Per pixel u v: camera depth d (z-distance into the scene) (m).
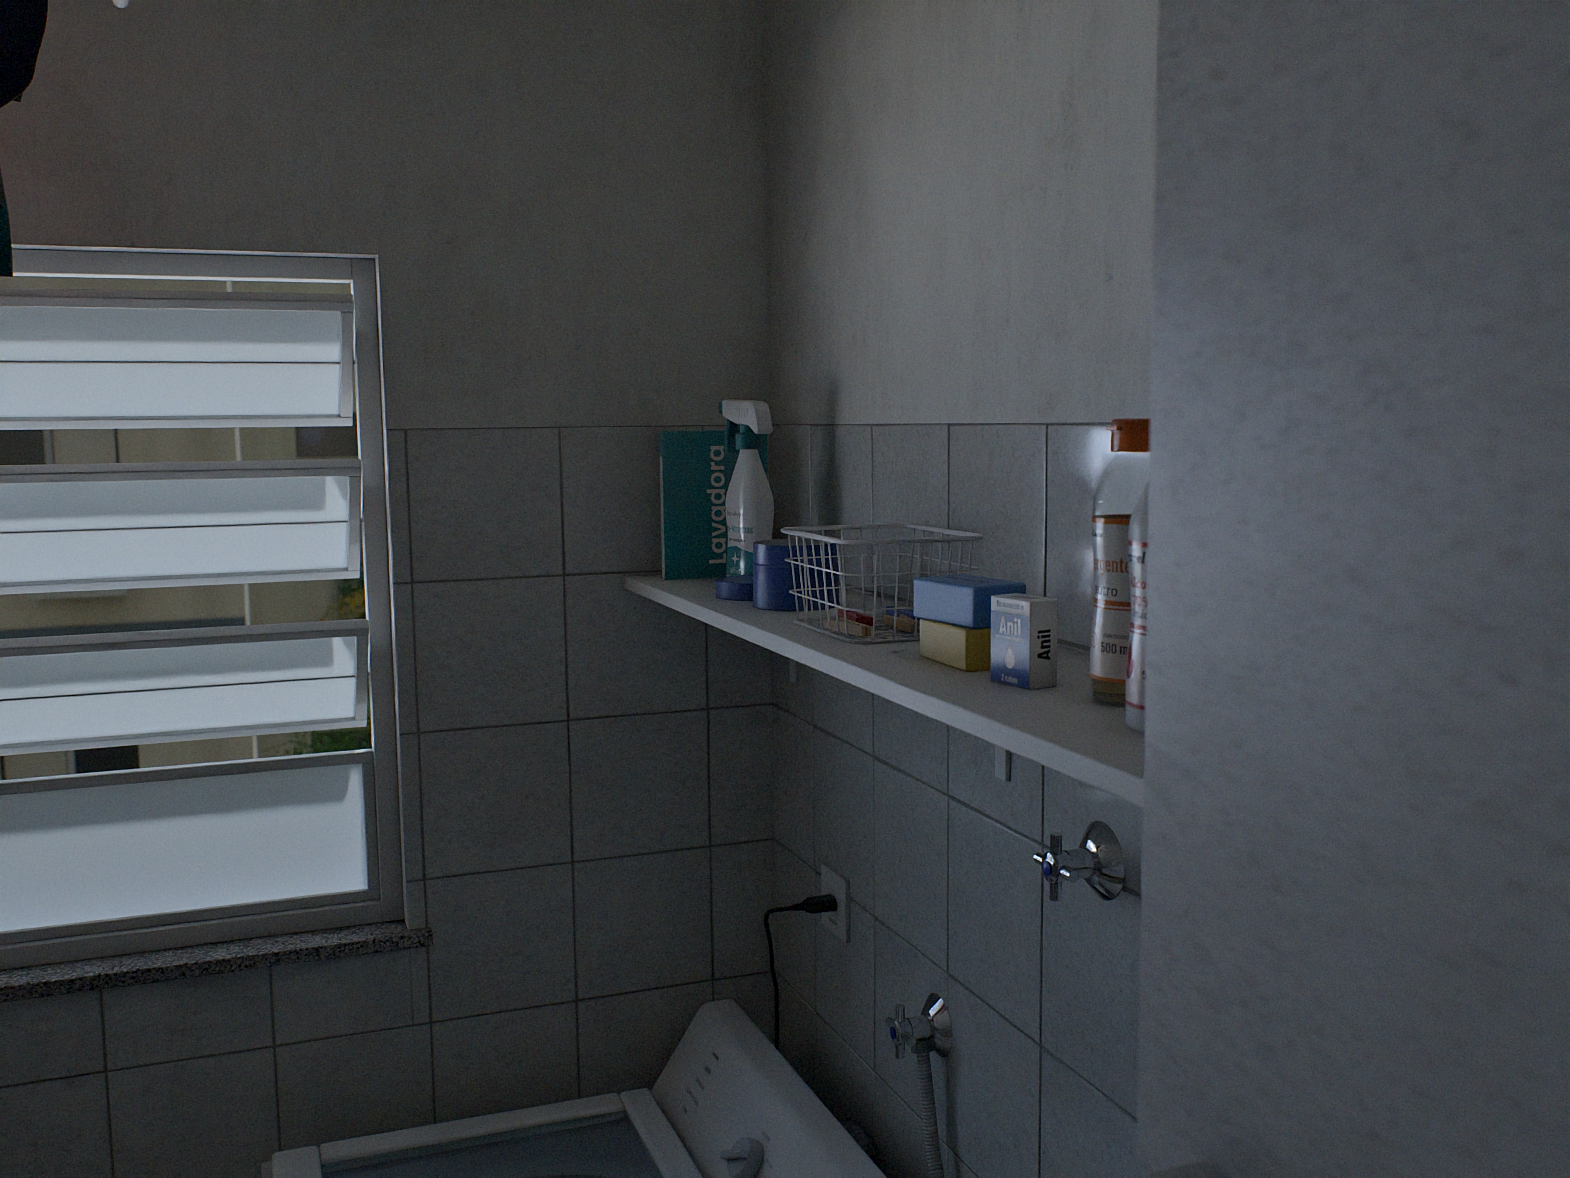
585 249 1.958
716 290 2.028
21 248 1.760
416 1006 1.987
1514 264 0.485
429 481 1.917
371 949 1.940
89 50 1.726
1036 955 1.426
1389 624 0.547
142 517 1.847
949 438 1.548
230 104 1.786
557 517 1.982
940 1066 1.646
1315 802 0.591
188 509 1.858
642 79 1.960
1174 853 0.684
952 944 1.601
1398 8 0.527
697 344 2.026
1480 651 0.507
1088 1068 1.345
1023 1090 1.466
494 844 2.001
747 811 2.128
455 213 1.893
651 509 2.028
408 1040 1.988
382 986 1.968
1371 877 0.563
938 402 1.567
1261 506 0.613
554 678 2.005
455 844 1.982
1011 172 1.395
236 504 1.873
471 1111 2.030
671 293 2.006
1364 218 0.548
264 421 1.947
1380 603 0.551
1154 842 0.699
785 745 2.077
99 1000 1.844
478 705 1.972
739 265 2.035
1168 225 0.663
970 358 1.493
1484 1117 0.516
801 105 1.895
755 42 2.009
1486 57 0.491
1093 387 1.280
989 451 1.463
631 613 2.034
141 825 1.897
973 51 1.453
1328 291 0.568
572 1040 2.071
